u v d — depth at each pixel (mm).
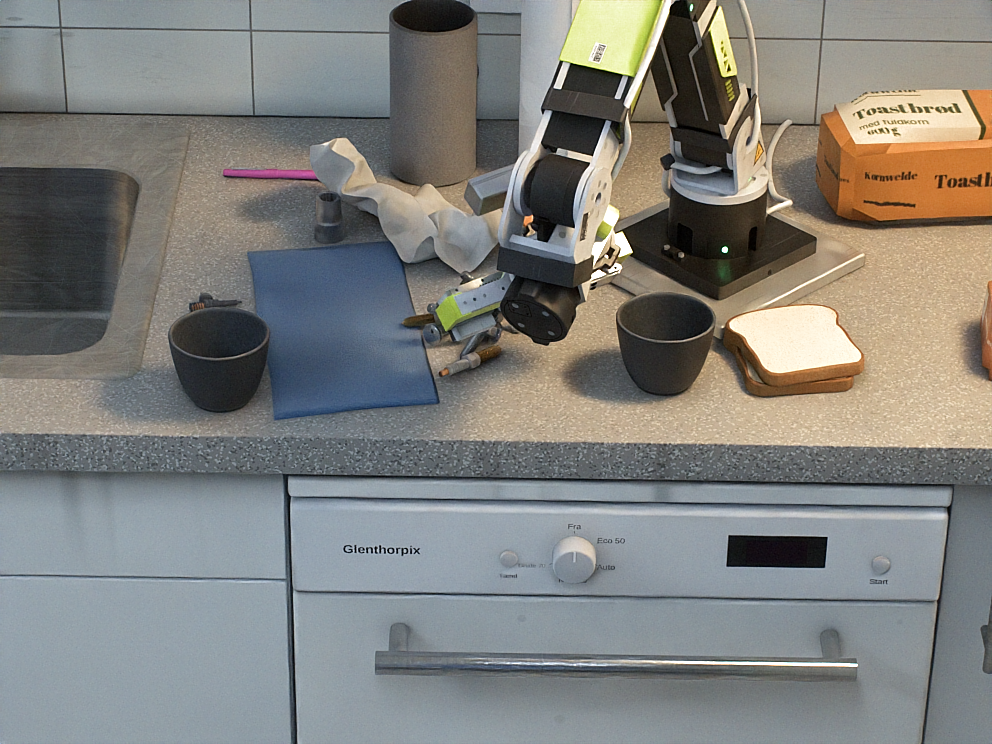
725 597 2623
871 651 2658
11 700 2743
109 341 2663
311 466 2550
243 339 2591
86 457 2547
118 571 2662
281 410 2564
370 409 2574
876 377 2631
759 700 2689
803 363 2600
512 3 2980
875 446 2534
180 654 2712
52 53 3025
